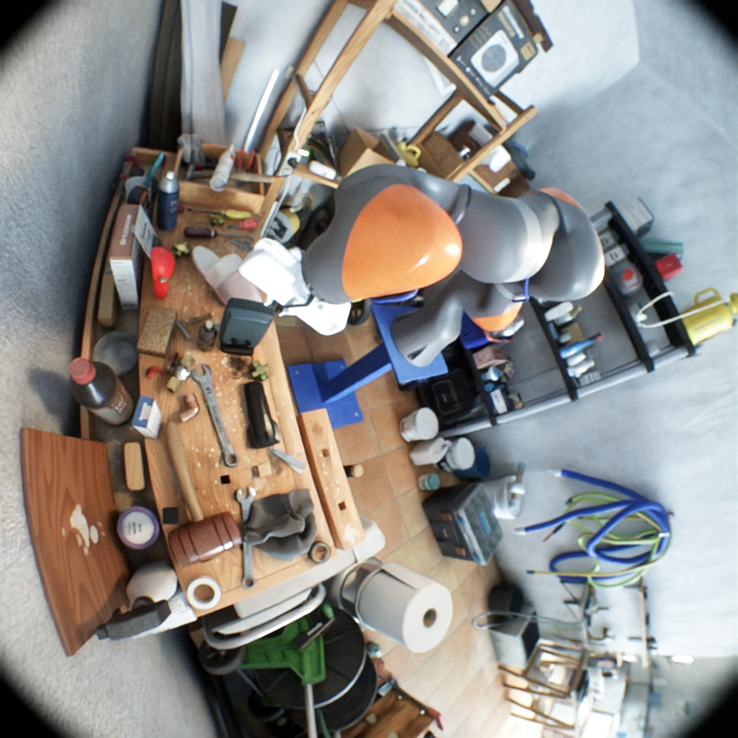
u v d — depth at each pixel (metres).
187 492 0.391
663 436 1.102
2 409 0.152
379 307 1.059
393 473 1.757
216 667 0.431
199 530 0.357
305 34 0.675
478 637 1.546
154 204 0.605
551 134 1.392
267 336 0.658
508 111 1.237
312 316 0.445
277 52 0.718
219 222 0.666
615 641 1.087
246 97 0.871
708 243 0.809
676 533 0.961
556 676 1.848
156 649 0.345
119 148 0.488
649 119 0.866
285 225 1.455
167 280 0.484
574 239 0.369
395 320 1.067
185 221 0.612
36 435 0.200
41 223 0.215
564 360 1.317
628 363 1.216
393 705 0.580
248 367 0.597
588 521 1.446
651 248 0.900
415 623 0.577
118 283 0.408
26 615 0.090
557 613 1.513
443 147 1.309
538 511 1.760
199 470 0.447
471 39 0.569
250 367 0.600
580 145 1.262
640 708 1.023
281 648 0.551
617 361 1.334
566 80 0.988
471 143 1.278
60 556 0.174
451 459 1.858
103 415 0.324
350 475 0.672
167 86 0.572
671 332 0.982
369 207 0.242
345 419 1.689
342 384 1.445
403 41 0.784
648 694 1.154
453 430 1.911
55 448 0.232
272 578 0.436
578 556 1.433
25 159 0.141
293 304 0.409
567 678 1.902
